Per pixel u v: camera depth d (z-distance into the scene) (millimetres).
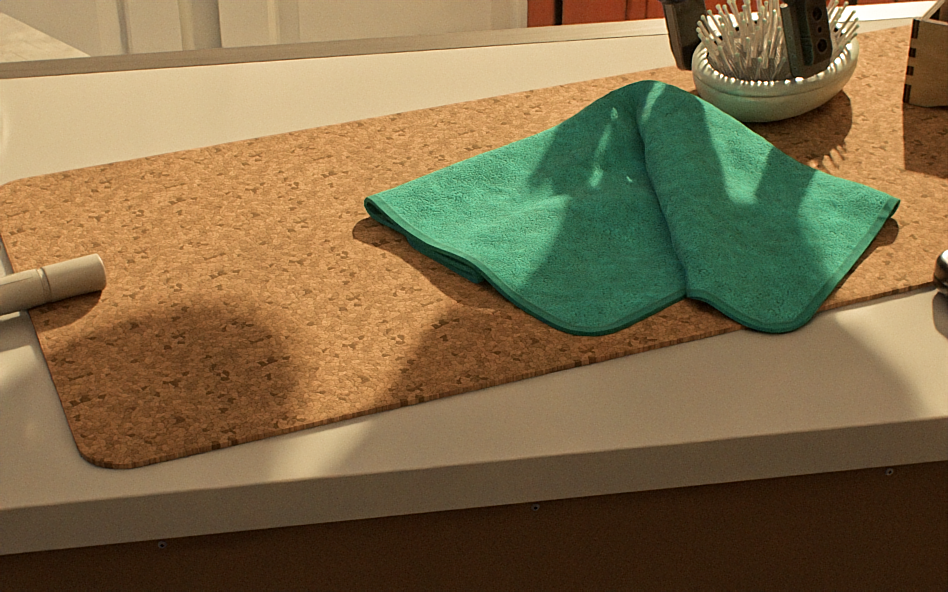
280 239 811
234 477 659
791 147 889
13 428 688
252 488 657
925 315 754
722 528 712
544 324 745
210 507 658
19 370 723
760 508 710
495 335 738
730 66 907
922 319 751
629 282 770
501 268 773
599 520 700
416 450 673
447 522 689
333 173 868
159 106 944
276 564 687
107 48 2675
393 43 1015
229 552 680
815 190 822
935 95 921
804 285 764
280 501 662
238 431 680
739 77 899
